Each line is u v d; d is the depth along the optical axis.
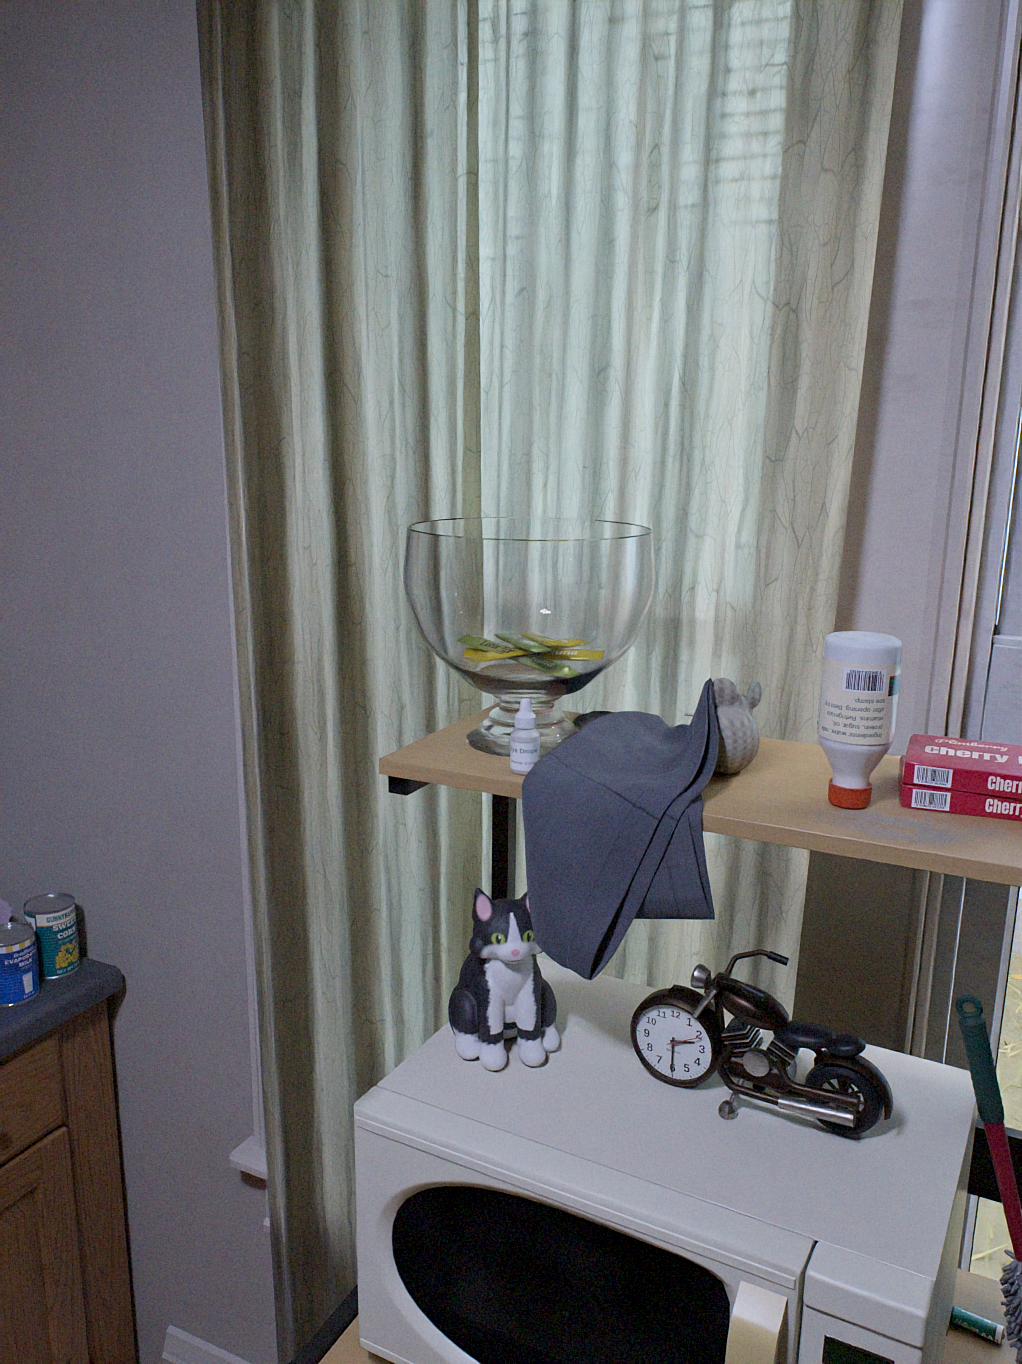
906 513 1.095
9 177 1.544
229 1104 1.733
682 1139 0.873
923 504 1.086
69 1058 1.719
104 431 1.562
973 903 1.210
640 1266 0.822
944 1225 0.783
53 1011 1.636
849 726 0.848
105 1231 1.835
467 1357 0.914
